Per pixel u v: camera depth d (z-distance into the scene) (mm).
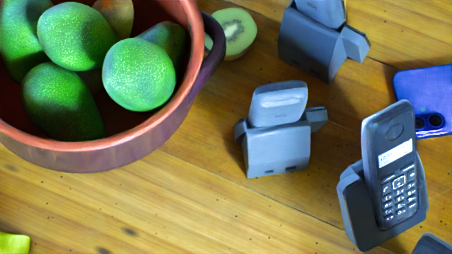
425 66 1217
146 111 1096
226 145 1177
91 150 1067
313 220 1139
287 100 1023
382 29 1238
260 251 1125
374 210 1092
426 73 1204
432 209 1144
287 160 1123
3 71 1200
